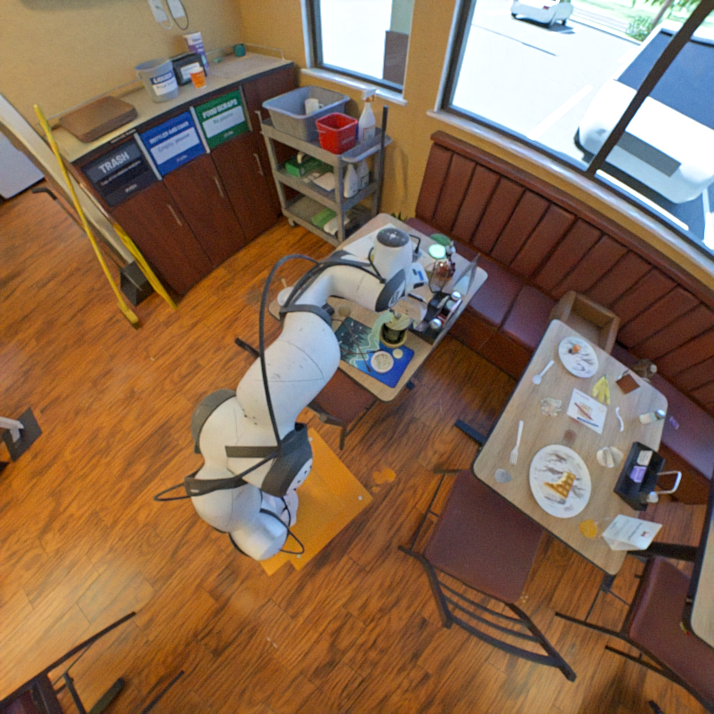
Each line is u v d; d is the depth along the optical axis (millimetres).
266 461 367
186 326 1816
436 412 1668
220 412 414
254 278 2016
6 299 1829
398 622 1201
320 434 1575
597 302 1370
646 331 1282
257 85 1406
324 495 955
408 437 1596
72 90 1050
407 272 631
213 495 396
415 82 1227
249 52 1536
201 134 1371
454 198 1501
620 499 815
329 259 574
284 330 454
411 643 1161
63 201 2373
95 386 1592
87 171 1041
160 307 1869
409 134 1467
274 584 1242
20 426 1402
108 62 1088
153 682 984
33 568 1120
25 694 672
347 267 574
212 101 1298
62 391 1557
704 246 976
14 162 2241
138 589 1159
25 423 1433
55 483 1321
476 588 941
